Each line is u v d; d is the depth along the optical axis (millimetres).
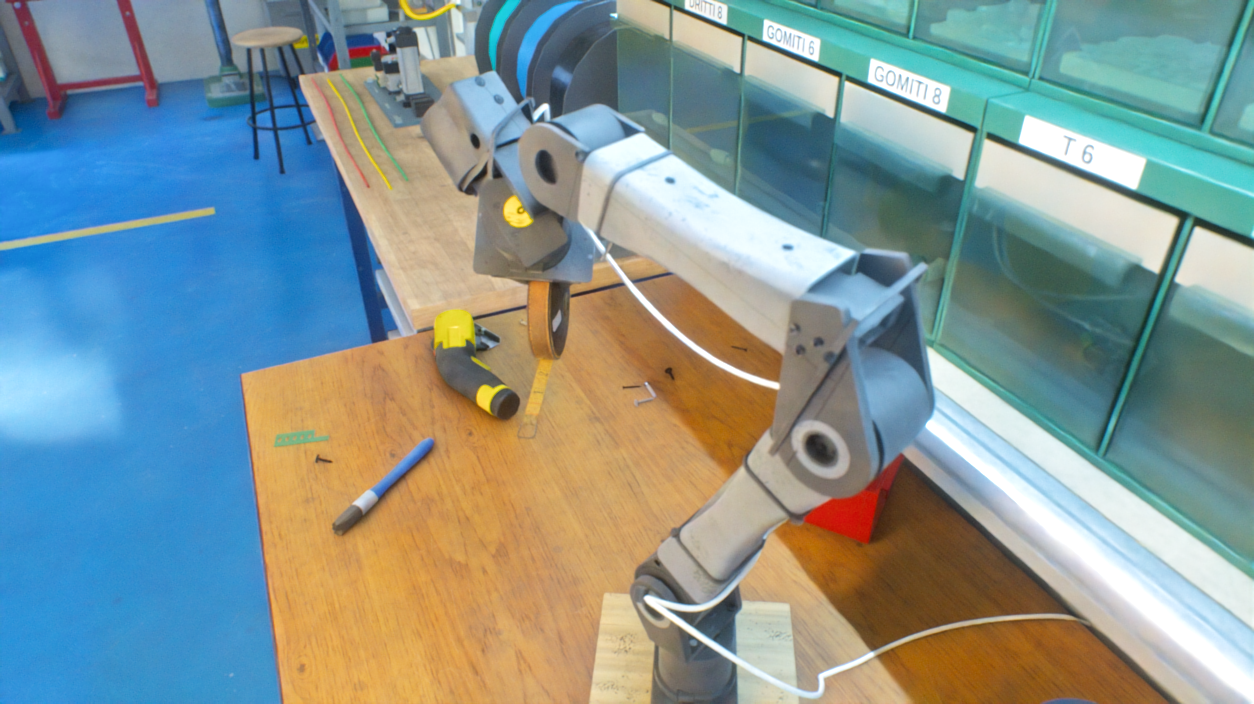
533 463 1022
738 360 1201
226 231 3702
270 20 5173
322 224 3750
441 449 1046
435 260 1472
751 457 547
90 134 4803
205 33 5614
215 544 2148
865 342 475
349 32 2993
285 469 1019
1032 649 793
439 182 1768
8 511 2258
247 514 2237
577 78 1319
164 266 3432
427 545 912
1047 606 834
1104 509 543
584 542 913
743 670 766
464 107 605
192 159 4448
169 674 1831
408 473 1010
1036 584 857
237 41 4002
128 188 4127
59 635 1920
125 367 2824
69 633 1924
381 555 901
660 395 1134
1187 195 474
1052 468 577
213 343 2942
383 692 763
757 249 485
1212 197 462
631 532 925
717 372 1177
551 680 772
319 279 3322
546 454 1036
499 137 608
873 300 480
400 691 764
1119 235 518
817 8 793
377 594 857
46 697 1788
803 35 755
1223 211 458
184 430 2538
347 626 825
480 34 1721
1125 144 507
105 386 2734
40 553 2130
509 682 770
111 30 5393
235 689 1798
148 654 1874
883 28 724
